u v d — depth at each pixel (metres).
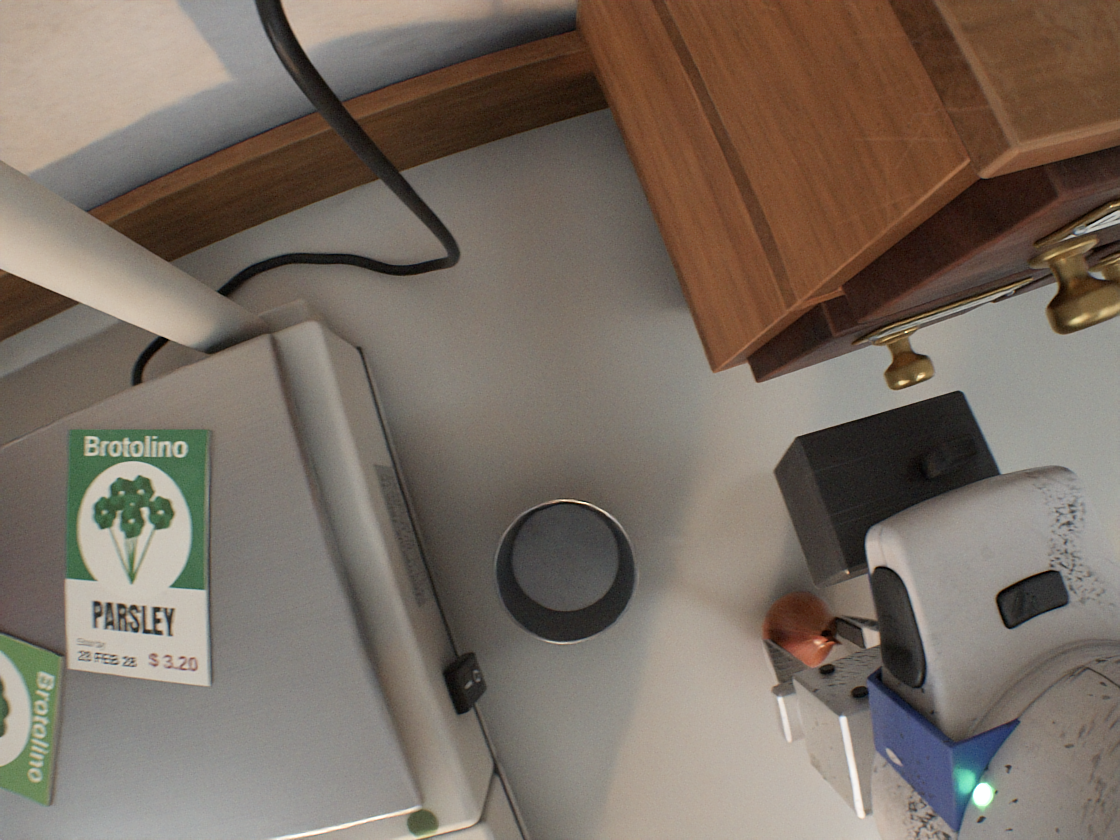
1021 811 0.114
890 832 0.160
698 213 0.254
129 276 0.204
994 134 0.086
